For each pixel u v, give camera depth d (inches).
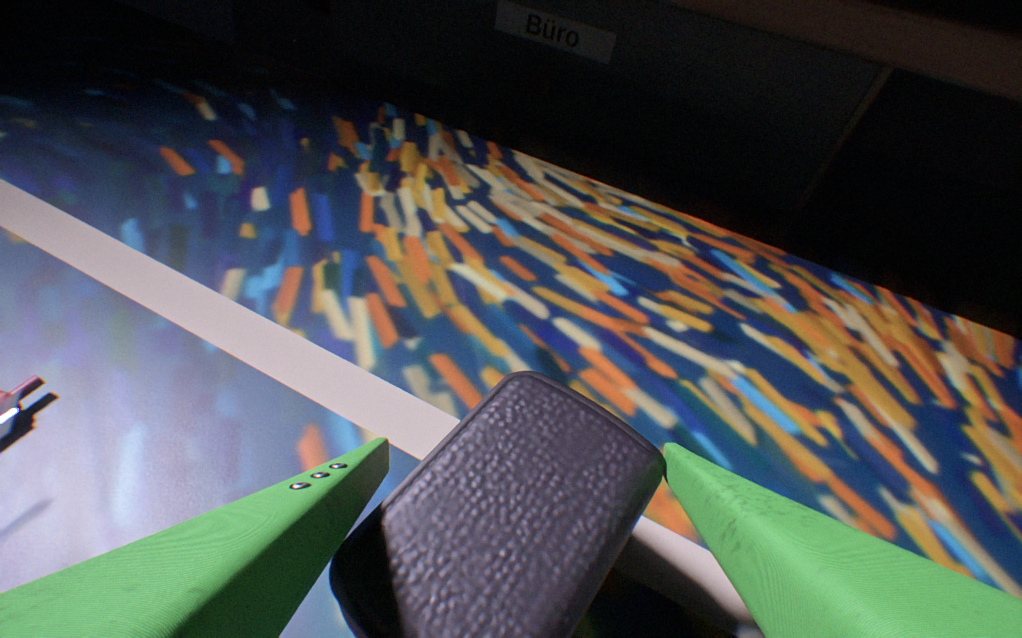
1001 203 28.84
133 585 2.51
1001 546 7.92
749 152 19.50
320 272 10.08
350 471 4.56
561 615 4.37
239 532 3.15
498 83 22.43
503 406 5.55
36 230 9.73
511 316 9.98
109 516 6.35
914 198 30.52
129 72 14.98
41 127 12.26
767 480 8.15
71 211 10.28
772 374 9.90
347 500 4.42
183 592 2.49
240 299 9.26
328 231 11.04
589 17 19.24
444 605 4.29
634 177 44.44
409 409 8.10
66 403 7.33
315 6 35.01
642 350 9.85
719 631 6.44
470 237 11.64
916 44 14.87
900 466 8.75
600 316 10.37
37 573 5.81
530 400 5.62
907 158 34.85
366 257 10.61
